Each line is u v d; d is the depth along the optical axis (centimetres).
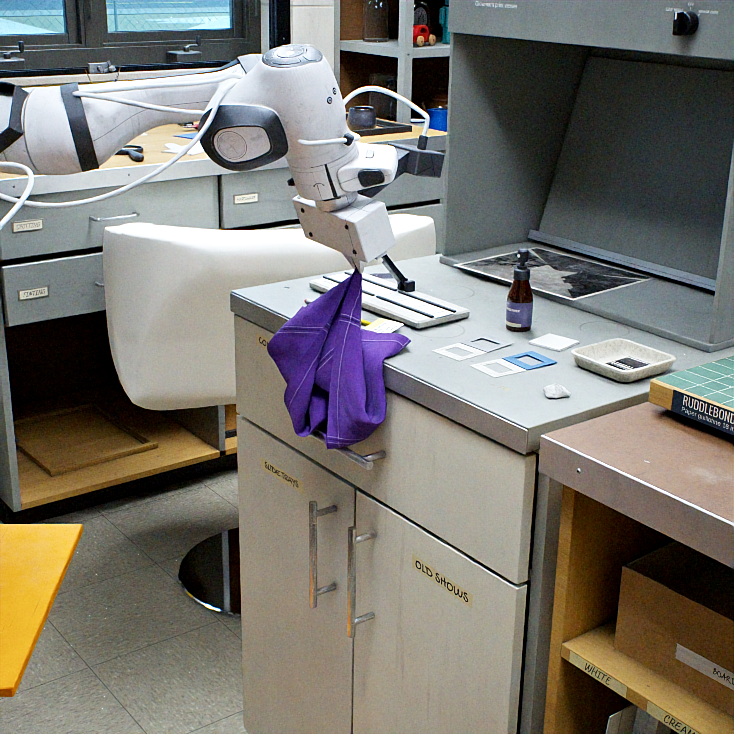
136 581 269.2
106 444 321.0
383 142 317.3
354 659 168.9
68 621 252.9
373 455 151.0
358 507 160.1
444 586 147.1
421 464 146.1
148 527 294.2
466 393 137.7
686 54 146.9
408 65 354.2
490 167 194.9
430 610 150.7
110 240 224.3
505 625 138.6
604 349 150.5
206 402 235.4
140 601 261.1
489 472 135.5
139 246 216.2
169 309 219.1
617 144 193.7
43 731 217.5
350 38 383.1
